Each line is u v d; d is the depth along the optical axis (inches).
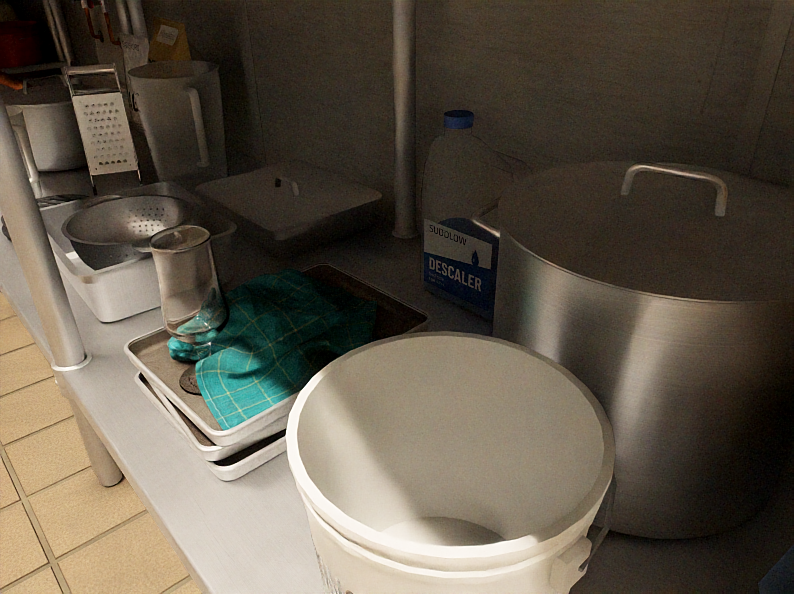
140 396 33.49
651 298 19.84
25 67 97.91
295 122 61.69
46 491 40.53
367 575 16.34
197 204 46.01
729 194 25.24
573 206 24.77
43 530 37.94
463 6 41.31
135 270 38.77
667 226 22.78
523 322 24.16
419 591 15.80
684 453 22.56
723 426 21.92
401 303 35.66
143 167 65.07
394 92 44.40
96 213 45.58
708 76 31.33
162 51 63.95
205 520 26.45
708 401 21.35
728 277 20.12
